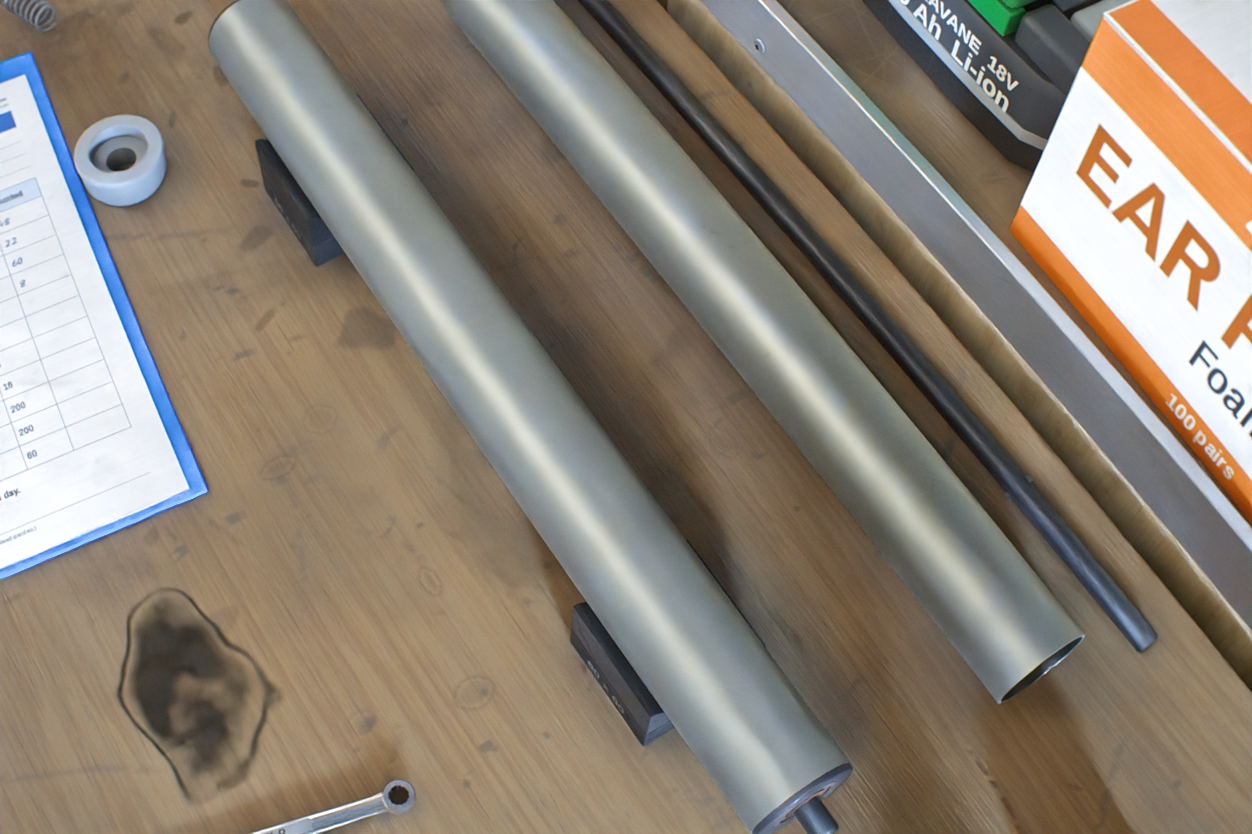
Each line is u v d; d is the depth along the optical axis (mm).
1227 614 771
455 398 700
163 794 660
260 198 819
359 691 690
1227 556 477
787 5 582
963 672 709
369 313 787
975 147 552
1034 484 759
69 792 658
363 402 762
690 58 883
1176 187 445
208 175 825
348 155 743
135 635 696
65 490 724
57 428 740
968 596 681
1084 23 506
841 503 749
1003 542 694
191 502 730
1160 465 488
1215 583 489
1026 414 854
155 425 744
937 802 678
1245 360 451
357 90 859
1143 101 441
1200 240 446
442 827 661
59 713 675
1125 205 471
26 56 859
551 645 706
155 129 810
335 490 738
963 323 867
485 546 728
